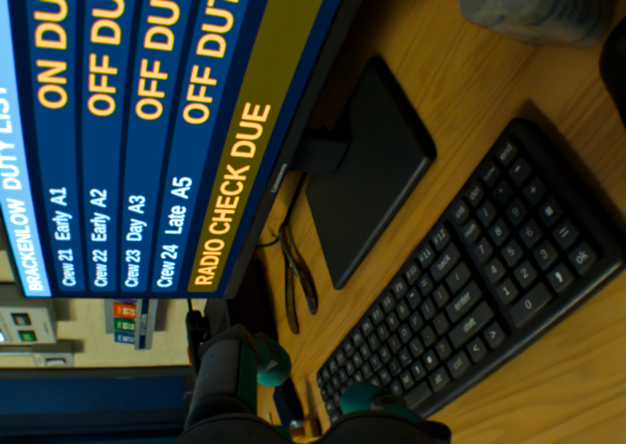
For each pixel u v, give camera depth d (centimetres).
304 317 70.1
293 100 42.3
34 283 54.8
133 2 30.8
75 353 117.9
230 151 45.5
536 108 31.3
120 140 40.9
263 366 21.6
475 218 34.3
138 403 263.6
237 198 51.4
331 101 63.7
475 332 34.2
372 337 47.2
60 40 31.4
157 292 63.2
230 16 33.9
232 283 65.9
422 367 39.7
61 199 44.6
